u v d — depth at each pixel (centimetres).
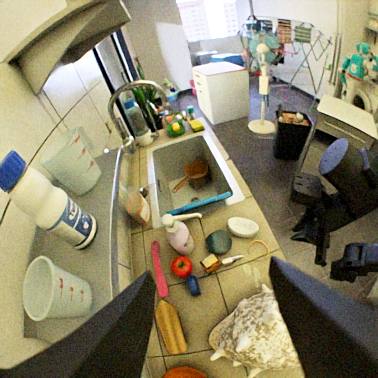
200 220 52.8
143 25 208.4
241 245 45.2
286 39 144.3
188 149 85.9
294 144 149.0
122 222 52.3
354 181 13.9
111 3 14.9
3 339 5.3
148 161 76.2
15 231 14.3
